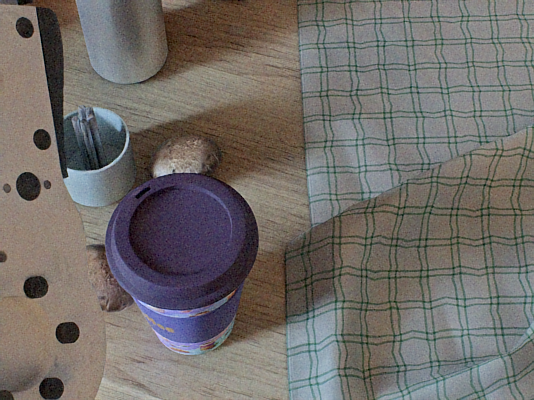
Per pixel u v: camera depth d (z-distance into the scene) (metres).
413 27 0.798
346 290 0.670
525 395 0.651
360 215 0.689
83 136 0.687
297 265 0.692
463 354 0.665
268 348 0.672
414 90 0.769
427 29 0.797
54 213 0.282
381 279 0.689
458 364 0.657
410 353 0.667
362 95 0.767
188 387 0.660
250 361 0.668
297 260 0.693
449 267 0.697
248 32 0.799
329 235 0.687
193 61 0.786
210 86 0.775
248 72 0.781
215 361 0.668
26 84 0.282
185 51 0.791
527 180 0.726
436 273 0.695
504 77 0.774
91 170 0.721
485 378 0.642
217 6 0.812
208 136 0.753
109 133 0.732
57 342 0.277
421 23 0.800
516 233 0.709
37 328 0.279
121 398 0.673
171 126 0.757
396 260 0.696
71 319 0.282
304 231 0.714
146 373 0.664
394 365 0.663
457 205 0.714
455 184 0.706
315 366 0.659
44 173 0.282
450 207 0.711
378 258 0.690
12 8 0.282
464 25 0.798
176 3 0.814
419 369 0.659
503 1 0.810
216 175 0.737
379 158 0.740
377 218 0.687
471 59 0.782
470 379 0.641
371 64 0.781
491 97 0.765
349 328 0.661
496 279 0.693
